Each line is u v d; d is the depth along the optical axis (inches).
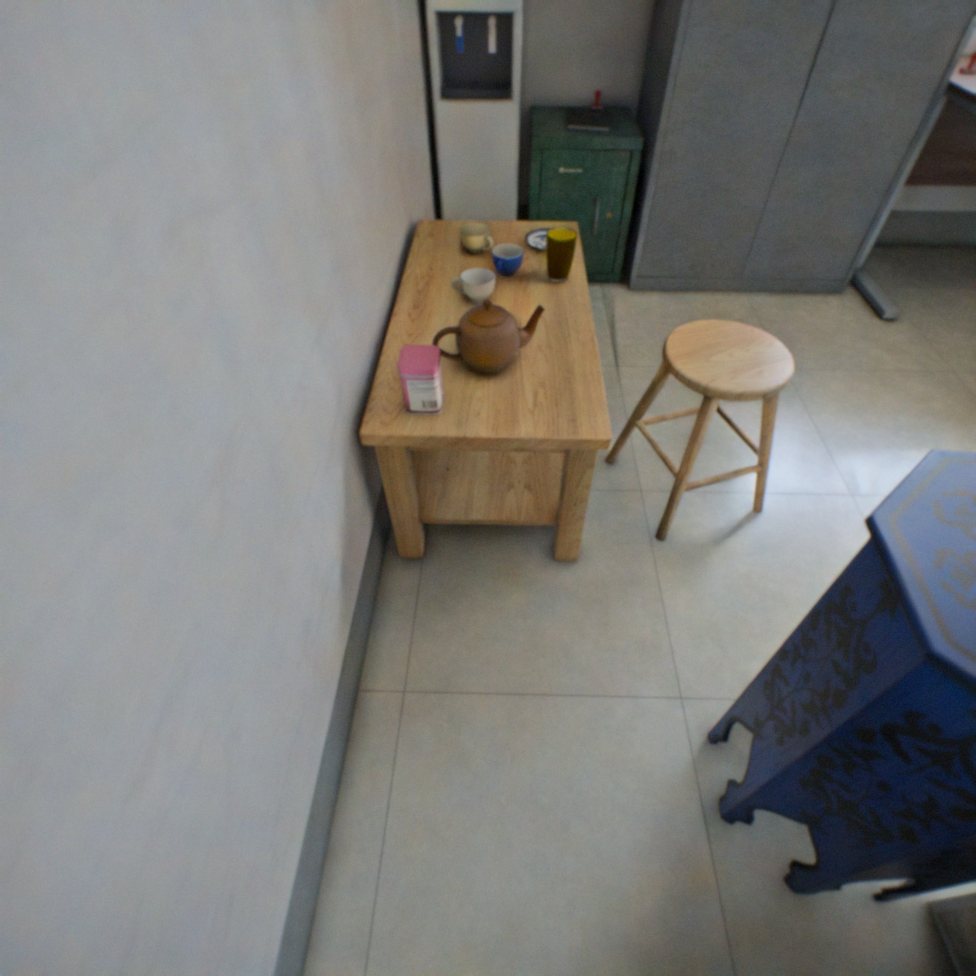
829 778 29.69
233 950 26.23
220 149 23.68
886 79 70.80
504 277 59.91
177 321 20.86
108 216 17.19
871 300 89.51
